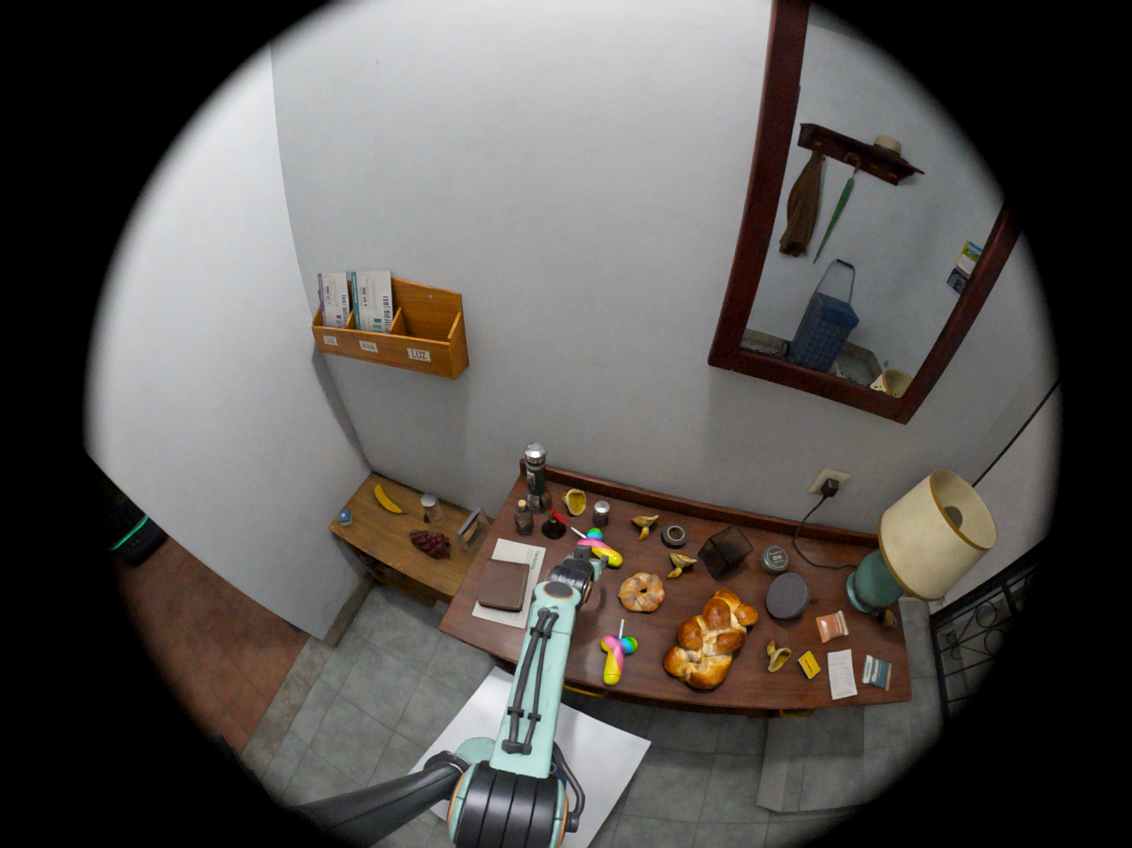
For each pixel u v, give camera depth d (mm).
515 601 594
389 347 687
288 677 845
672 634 566
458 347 669
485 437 871
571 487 848
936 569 338
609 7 230
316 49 287
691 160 368
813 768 573
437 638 1164
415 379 817
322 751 655
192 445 478
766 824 518
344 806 103
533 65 315
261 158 426
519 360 688
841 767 541
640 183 414
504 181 461
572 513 771
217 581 1059
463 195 491
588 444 777
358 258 627
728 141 331
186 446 461
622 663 504
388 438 1038
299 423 840
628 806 660
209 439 527
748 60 237
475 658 1120
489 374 734
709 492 761
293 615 820
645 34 251
